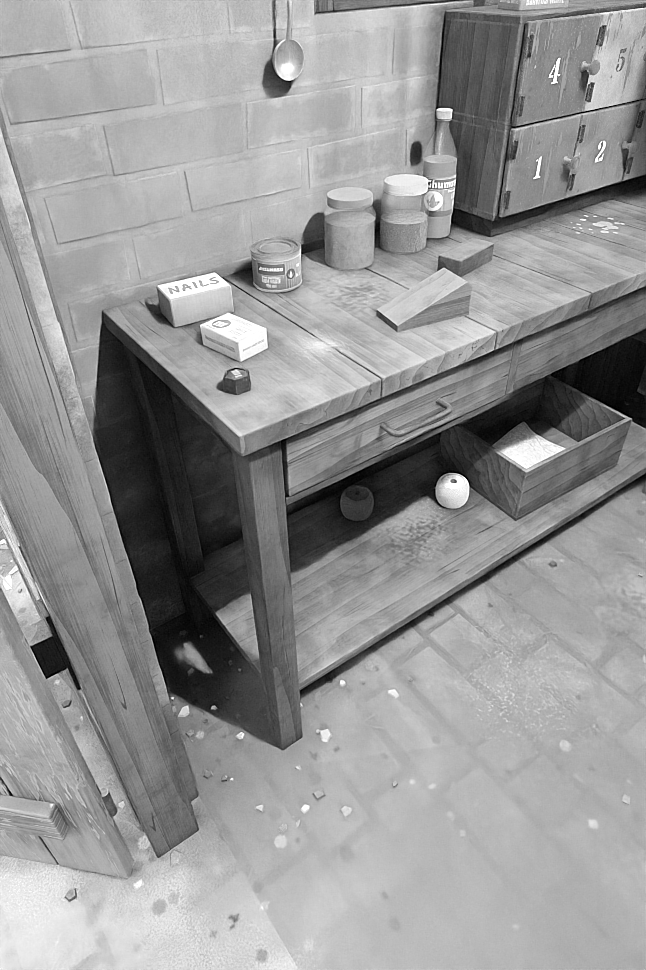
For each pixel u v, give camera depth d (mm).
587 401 1851
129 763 1054
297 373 990
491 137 1295
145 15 991
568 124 1335
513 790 1349
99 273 1147
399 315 1094
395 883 1222
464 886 1216
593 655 1600
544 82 1240
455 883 1220
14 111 955
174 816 1218
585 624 1672
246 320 1053
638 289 1313
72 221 1077
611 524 1952
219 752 1431
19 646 806
